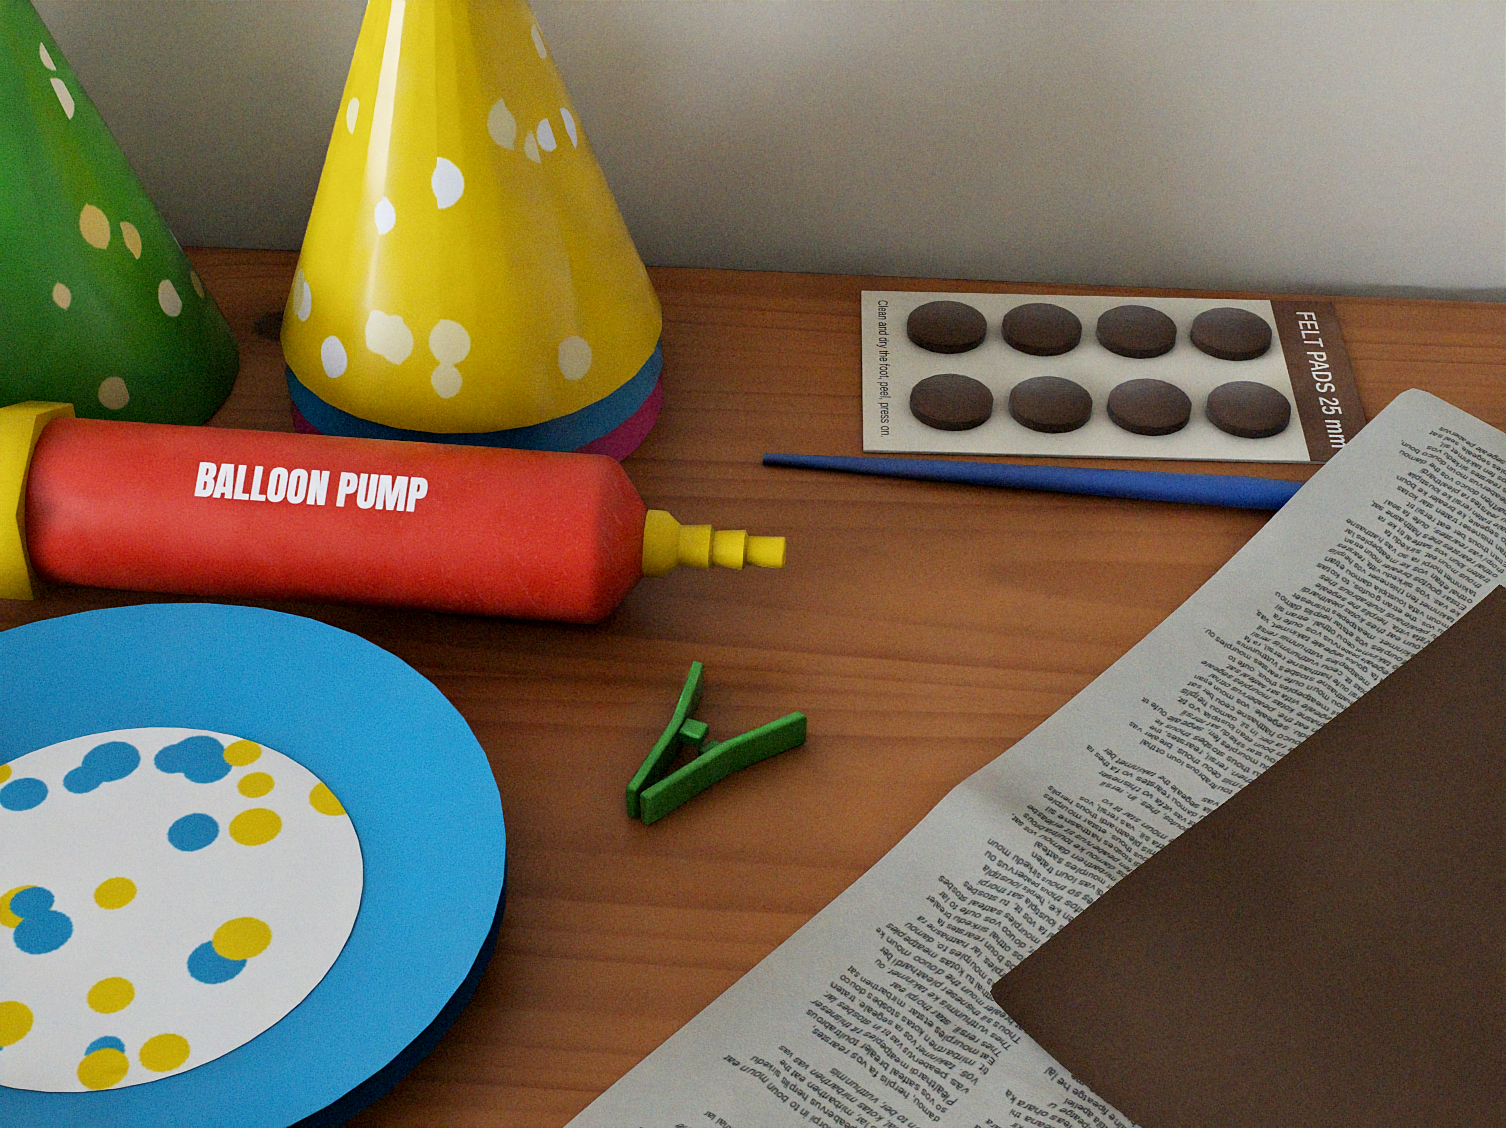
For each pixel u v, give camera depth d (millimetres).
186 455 613
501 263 638
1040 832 570
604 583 608
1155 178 764
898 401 710
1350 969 538
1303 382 720
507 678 616
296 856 554
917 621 635
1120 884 552
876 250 788
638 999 534
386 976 518
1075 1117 509
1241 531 666
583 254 653
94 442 616
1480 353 735
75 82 660
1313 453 692
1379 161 755
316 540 607
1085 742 598
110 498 609
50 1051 510
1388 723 603
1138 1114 509
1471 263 777
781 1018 529
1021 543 661
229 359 716
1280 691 614
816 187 774
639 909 555
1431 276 781
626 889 560
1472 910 554
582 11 740
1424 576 645
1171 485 670
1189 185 765
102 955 531
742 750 586
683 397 713
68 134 653
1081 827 573
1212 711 608
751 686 615
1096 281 790
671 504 673
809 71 748
